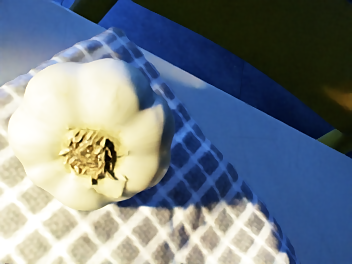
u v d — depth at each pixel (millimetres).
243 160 301
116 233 160
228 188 198
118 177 136
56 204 152
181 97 288
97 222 157
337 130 663
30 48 239
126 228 163
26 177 150
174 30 1357
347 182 358
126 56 188
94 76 129
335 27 527
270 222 205
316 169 342
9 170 148
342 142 649
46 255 146
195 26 538
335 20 520
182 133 192
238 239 192
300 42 550
